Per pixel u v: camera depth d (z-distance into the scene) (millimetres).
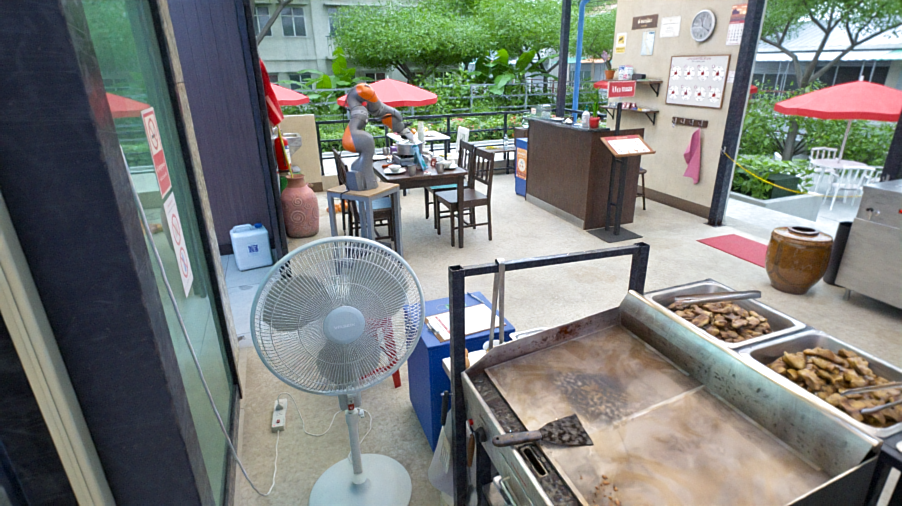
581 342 1533
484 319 2170
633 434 1169
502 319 1449
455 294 1369
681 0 5261
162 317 725
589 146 4781
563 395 1320
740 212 5587
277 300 1455
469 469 1555
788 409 1081
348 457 2142
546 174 5623
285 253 3855
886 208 3159
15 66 524
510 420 1272
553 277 3969
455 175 4305
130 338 661
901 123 3477
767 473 1031
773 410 1106
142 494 743
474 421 1427
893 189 3122
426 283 3896
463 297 1382
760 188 5857
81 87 551
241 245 4087
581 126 4870
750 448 1094
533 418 1254
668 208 5765
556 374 1404
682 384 1308
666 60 5573
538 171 5785
